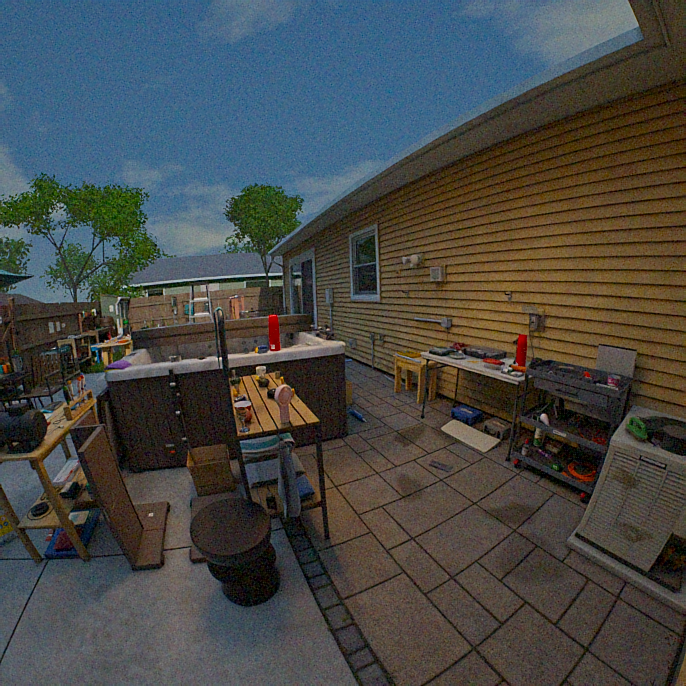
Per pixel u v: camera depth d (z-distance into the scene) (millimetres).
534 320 2164
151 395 1889
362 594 1023
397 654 705
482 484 1771
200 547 843
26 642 407
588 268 1676
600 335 1663
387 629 826
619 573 742
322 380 2494
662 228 1097
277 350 2300
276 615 898
